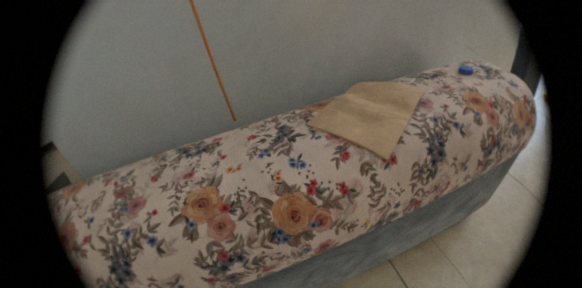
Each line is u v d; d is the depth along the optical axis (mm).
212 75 460
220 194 304
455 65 495
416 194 355
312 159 325
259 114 553
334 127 364
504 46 713
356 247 416
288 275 391
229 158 349
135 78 409
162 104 458
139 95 430
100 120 427
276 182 309
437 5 531
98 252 264
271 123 407
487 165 399
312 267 403
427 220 477
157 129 485
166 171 352
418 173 340
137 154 502
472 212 602
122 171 370
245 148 361
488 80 419
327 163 323
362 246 424
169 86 442
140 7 344
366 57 558
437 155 343
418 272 559
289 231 304
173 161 369
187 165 355
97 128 433
